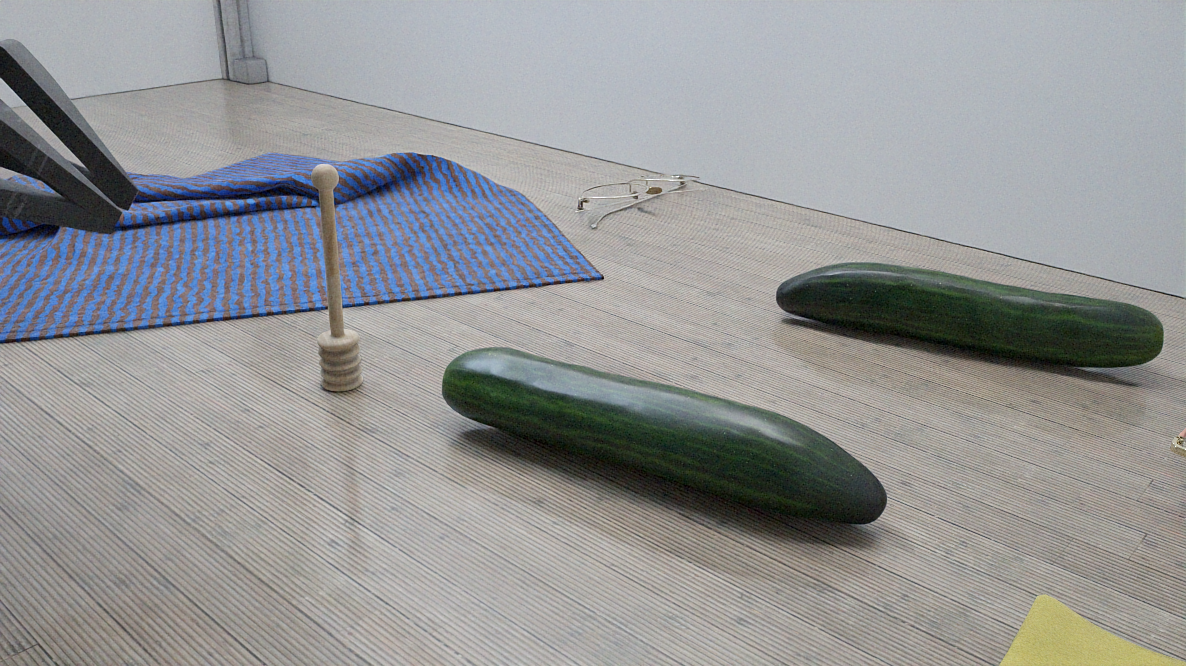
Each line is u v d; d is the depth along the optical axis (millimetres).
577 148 940
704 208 791
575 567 377
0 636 338
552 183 850
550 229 732
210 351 542
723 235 732
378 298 608
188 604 354
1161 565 382
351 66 1132
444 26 1011
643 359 541
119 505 409
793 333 575
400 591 363
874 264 565
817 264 679
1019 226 688
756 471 392
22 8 1079
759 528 401
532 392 439
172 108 1103
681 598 361
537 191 828
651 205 797
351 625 346
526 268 658
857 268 565
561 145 952
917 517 410
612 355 545
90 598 356
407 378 517
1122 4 608
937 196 721
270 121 1050
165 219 728
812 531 400
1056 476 439
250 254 675
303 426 470
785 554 386
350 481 428
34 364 525
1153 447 463
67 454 444
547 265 664
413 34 1046
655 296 623
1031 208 679
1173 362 547
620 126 897
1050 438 470
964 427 478
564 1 898
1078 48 631
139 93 1176
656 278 651
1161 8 595
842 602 360
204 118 1059
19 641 336
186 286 621
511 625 347
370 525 399
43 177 374
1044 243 680
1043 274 668
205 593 360
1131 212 638
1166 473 443
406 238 709
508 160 917
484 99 1004
